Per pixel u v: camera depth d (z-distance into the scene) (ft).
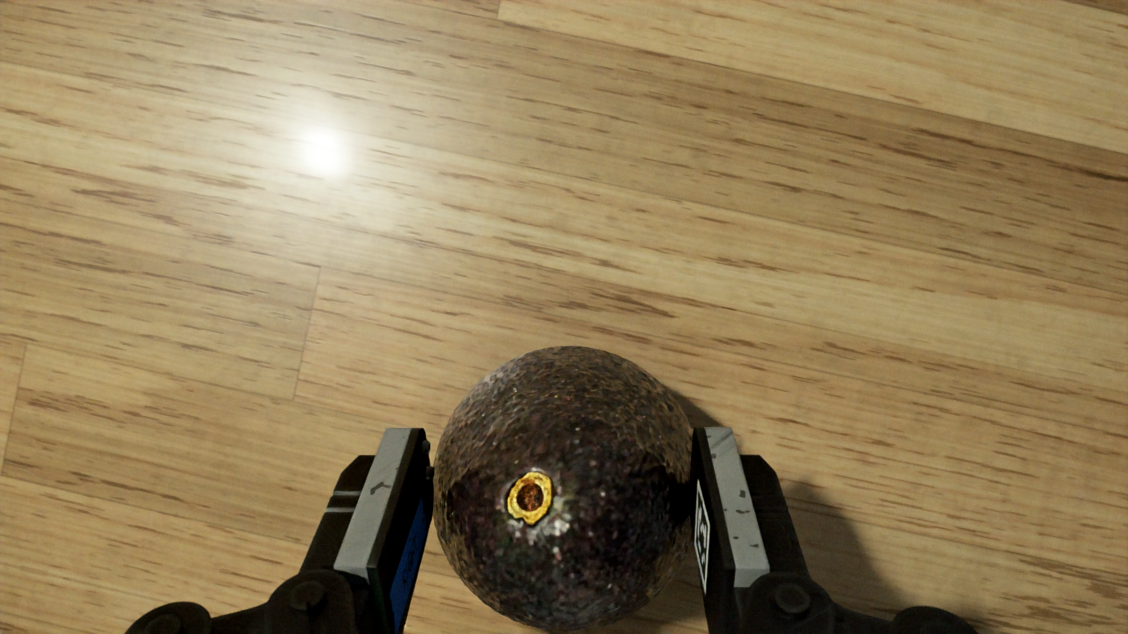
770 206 0.737
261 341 0.743
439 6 0.741
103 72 0.745
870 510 0.736
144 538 0.745
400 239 0.741
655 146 0.738
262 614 0.359
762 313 0.737
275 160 0.743
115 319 0.745
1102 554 0.733
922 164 0.735
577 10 0.739
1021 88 0.734
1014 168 0.734
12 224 0.746
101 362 0.745
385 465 0.435
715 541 0.390
